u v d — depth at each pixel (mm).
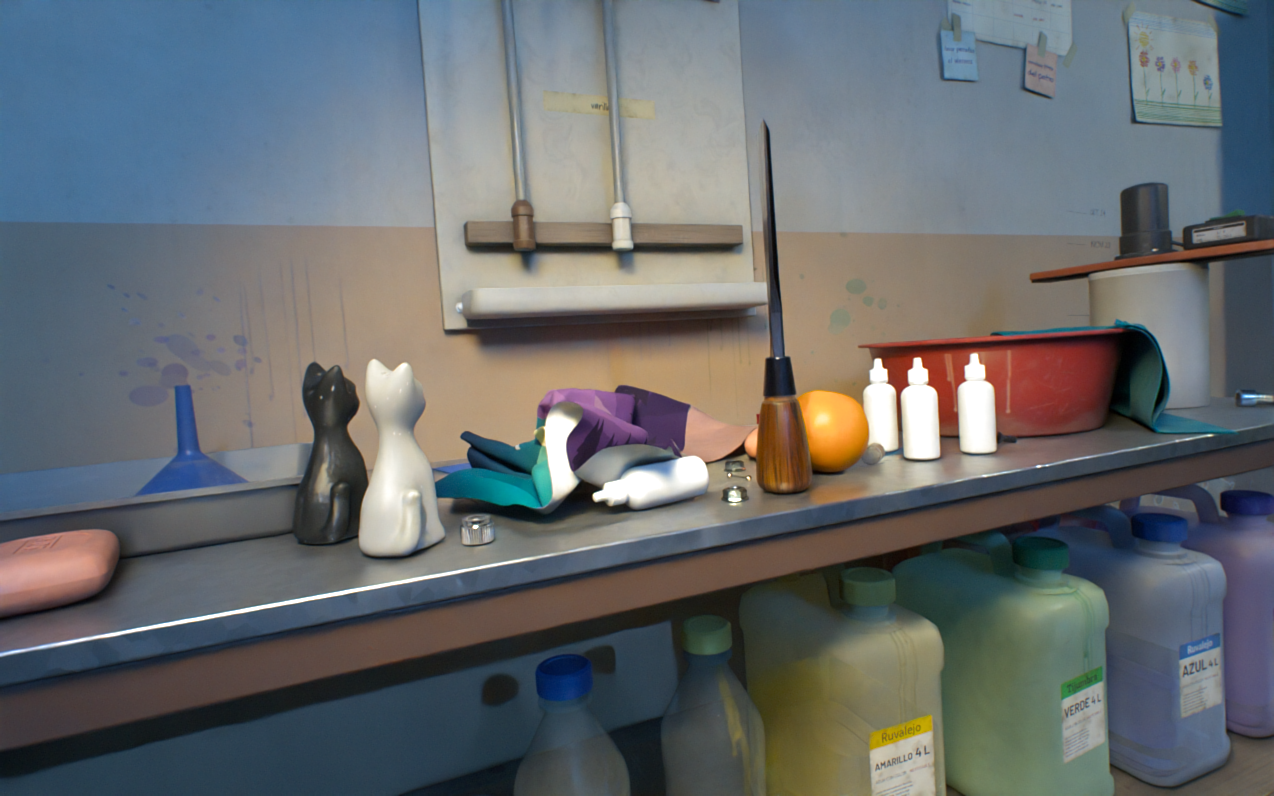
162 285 696
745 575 440
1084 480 569
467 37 795
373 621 351
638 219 885
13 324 649
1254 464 669
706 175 923
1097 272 906
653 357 915
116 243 680
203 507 444
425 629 362
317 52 747
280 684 335
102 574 347
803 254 1007
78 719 304
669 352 924
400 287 786
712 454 668
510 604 380
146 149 688
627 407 551
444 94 786
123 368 684
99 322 676
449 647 367
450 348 810
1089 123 1253
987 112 1150
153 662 314
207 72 707
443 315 792
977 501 521
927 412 584
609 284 871
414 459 406
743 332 969
